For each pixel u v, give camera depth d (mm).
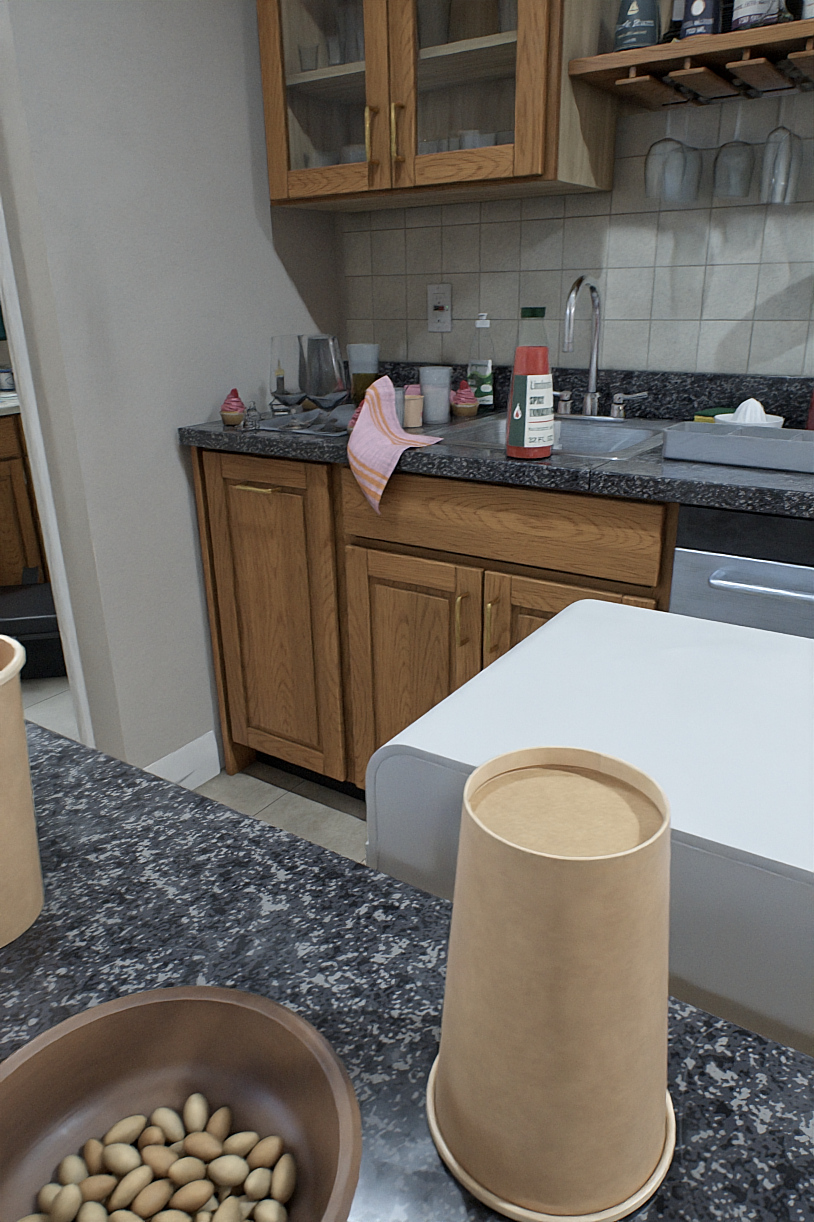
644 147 1767
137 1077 306
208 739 2215
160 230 1813
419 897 425
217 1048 308
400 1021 353
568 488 1424
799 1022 530
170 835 478
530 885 243
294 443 1737
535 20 1514
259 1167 277
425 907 418
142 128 1731
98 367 1751
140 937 403
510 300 2035
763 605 1319
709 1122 308
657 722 665
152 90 1734
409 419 1846
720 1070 328
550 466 1432
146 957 390
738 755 617
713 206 1728
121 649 1937
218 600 2058
